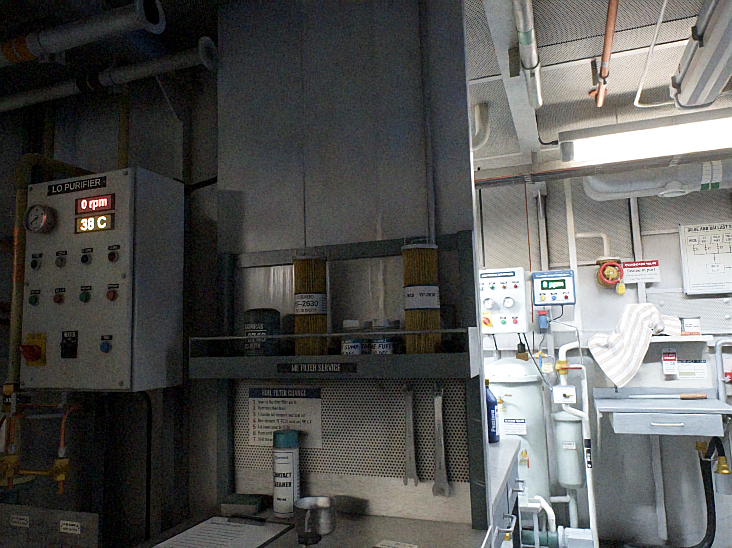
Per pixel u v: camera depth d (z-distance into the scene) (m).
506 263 3.686
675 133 2.318
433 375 1.149
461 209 1.325
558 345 3.548
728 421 2.744
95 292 1.362
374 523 1.256
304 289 1.313
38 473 1.197
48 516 1.274
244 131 1.570
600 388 3.184
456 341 1.285
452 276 1.317
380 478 1.316
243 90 1.585
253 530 1.221
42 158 1.604
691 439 3.239
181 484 1.489
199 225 1.904
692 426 2.653
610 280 3.185
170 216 1.477
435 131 1.368
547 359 3.564
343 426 1.359
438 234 1.339
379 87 1.434
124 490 1.904
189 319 1.873
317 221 1.459
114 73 1.691
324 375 1.236
